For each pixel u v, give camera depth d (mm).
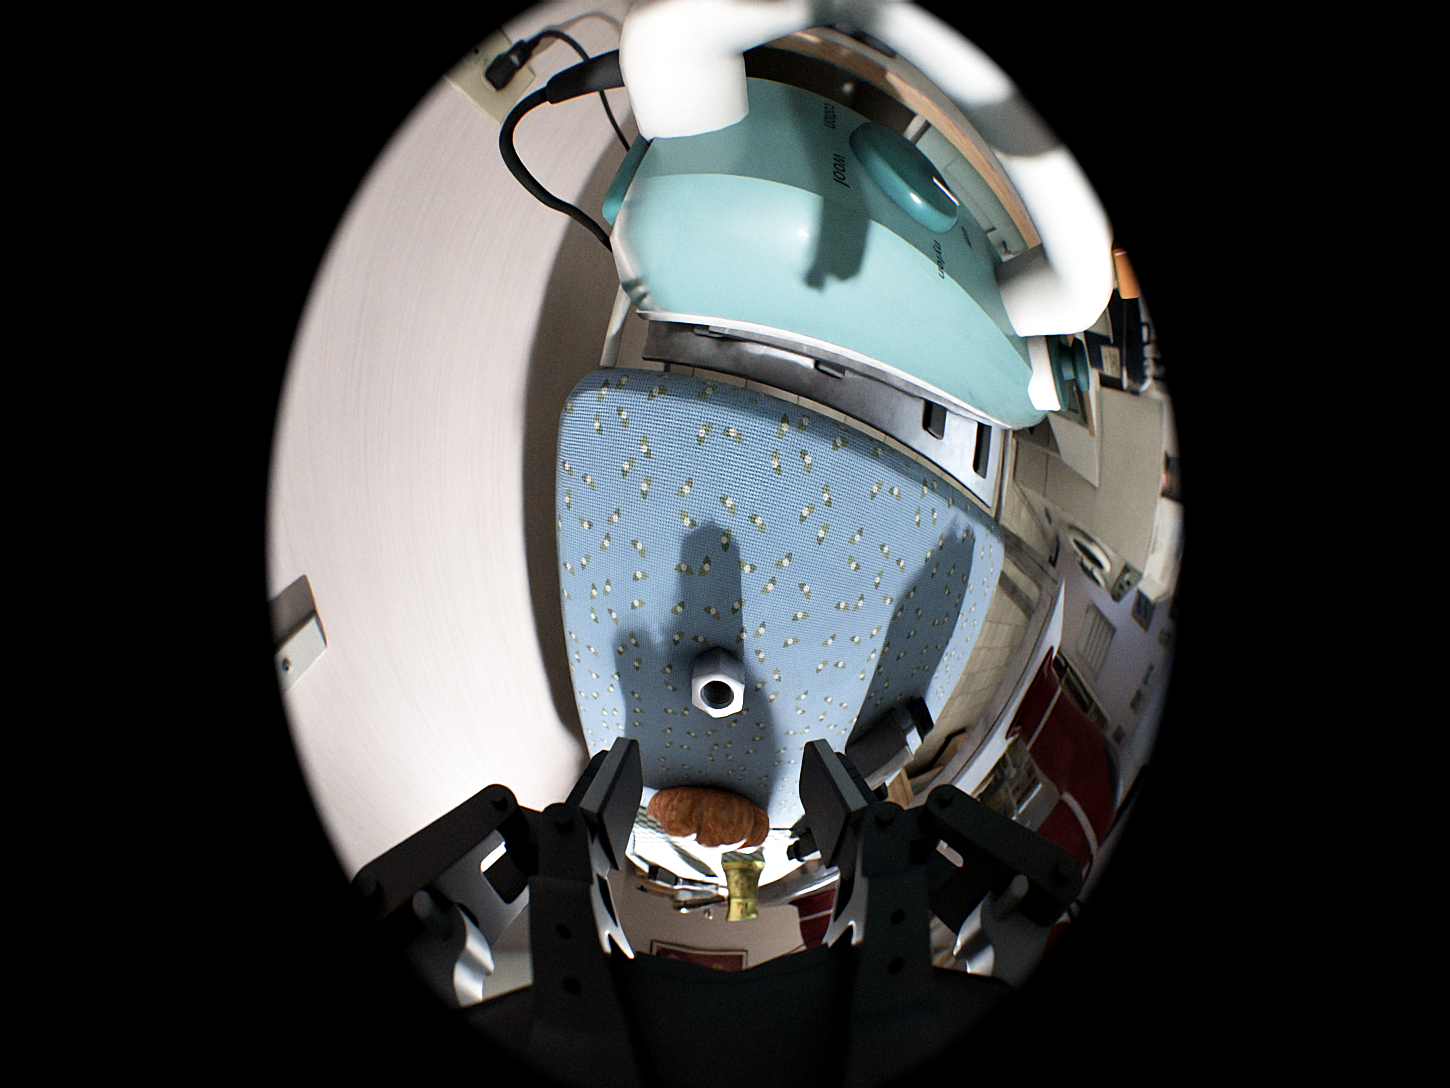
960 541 131
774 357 121
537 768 325
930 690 170
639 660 164
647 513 136
